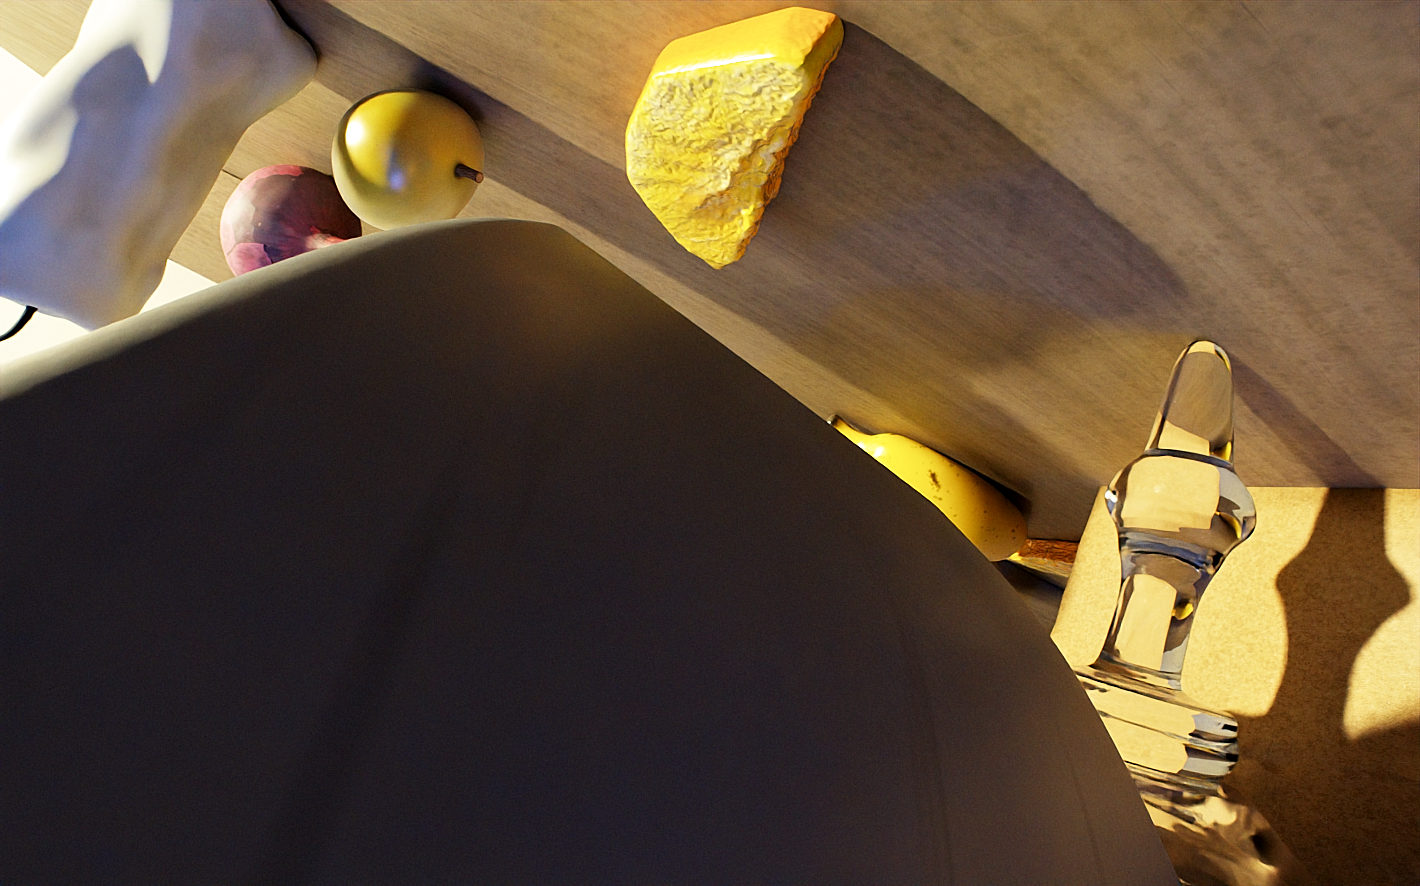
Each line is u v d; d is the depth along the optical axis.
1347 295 0.102
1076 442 0.233
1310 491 0.175
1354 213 0.087
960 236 0.148
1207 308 0.127
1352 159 0.079
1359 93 0.071
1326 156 0.081
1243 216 0.099
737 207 0.154
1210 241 0.109
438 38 0.148
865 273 0.186
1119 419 0.199
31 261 0.128
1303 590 0.164
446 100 0.169
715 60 0.106
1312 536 0.169
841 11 0.099
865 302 0.204
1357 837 0.130
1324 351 0.119
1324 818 0.136
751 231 0.162
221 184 0.356
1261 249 0.104
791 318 0.242
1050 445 0.248
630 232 0.225
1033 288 0.155
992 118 0.108
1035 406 0.220
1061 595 0.550
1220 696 0.175
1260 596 0.177
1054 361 0.184
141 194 0.141
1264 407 0.150
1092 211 0.119
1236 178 0.093
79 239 0.133
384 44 0.158
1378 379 0.118
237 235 0.257
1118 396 0.185
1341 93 0.072
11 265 0.126
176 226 0.157
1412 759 0.128
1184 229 0.110
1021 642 0.051
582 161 0.188
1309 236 0.095
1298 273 0.104
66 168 0.130
